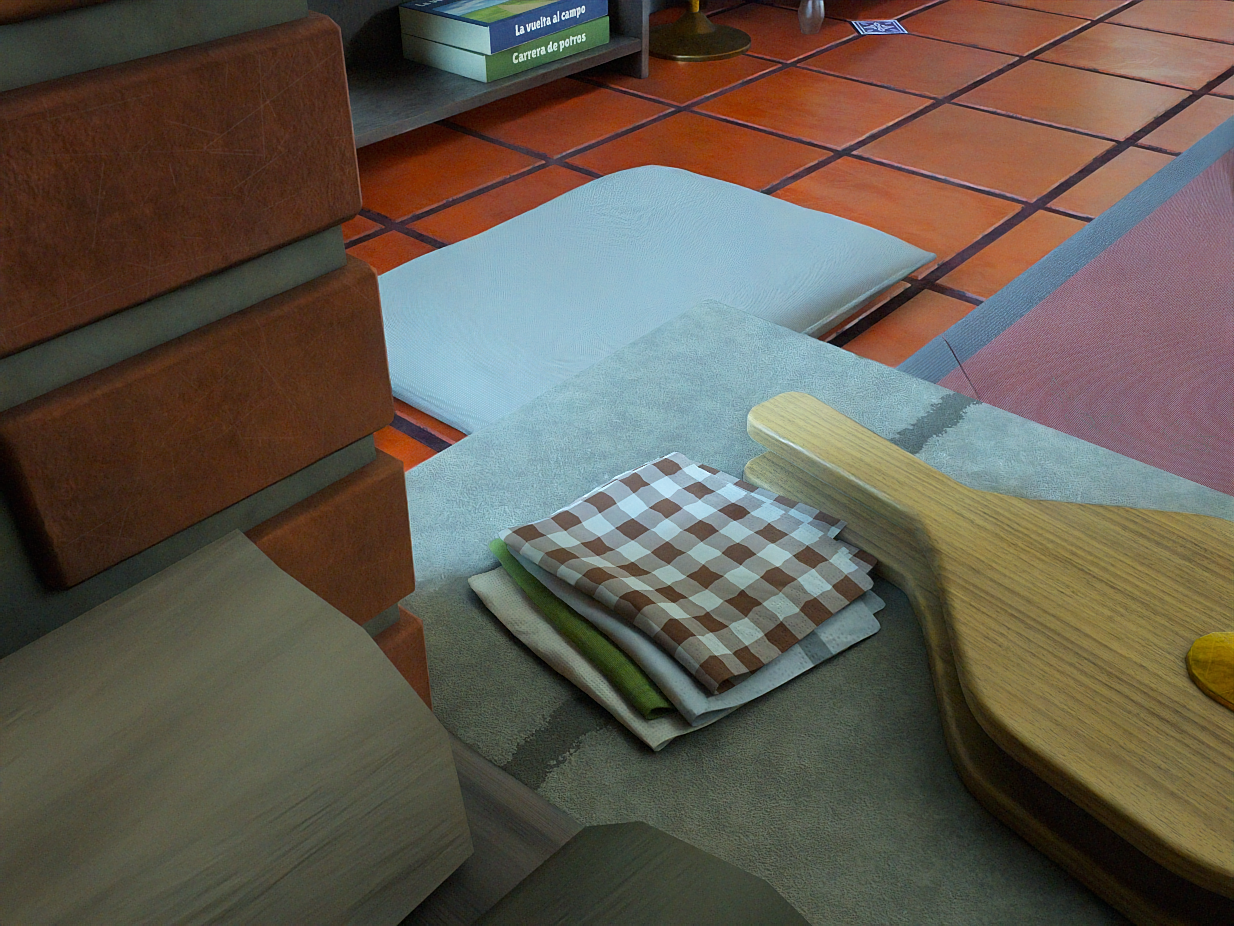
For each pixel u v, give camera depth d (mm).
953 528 480
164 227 277
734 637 467
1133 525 482
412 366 1326
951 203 1901
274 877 228
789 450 533
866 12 2819
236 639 246
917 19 2767
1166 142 2113
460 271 1441
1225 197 1899
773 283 1436
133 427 292
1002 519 485
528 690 466
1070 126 2183
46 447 276
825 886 394
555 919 195
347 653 250
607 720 454
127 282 275
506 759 438
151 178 270
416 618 411
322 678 245
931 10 2829
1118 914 386
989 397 1417
